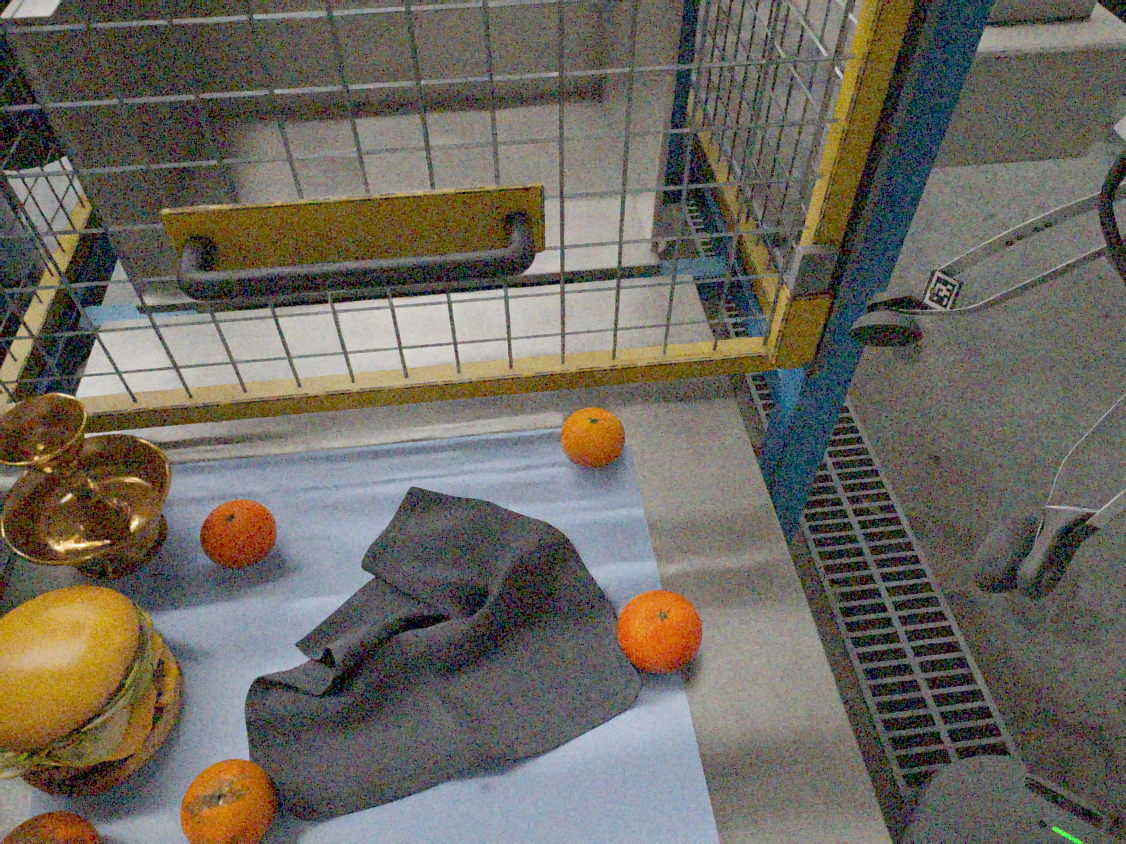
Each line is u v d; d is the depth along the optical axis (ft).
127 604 1.698
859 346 2.474
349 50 3.419
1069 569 4.809
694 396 2.461
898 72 1.791
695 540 2.129
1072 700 4.296
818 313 2.233
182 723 1.814
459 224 1.914
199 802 1.572
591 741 1.787
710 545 2.119
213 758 1.765
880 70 1.758
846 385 2.604
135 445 2.089
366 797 1.708
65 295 3.046
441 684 1.863
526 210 1.908
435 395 2.338
